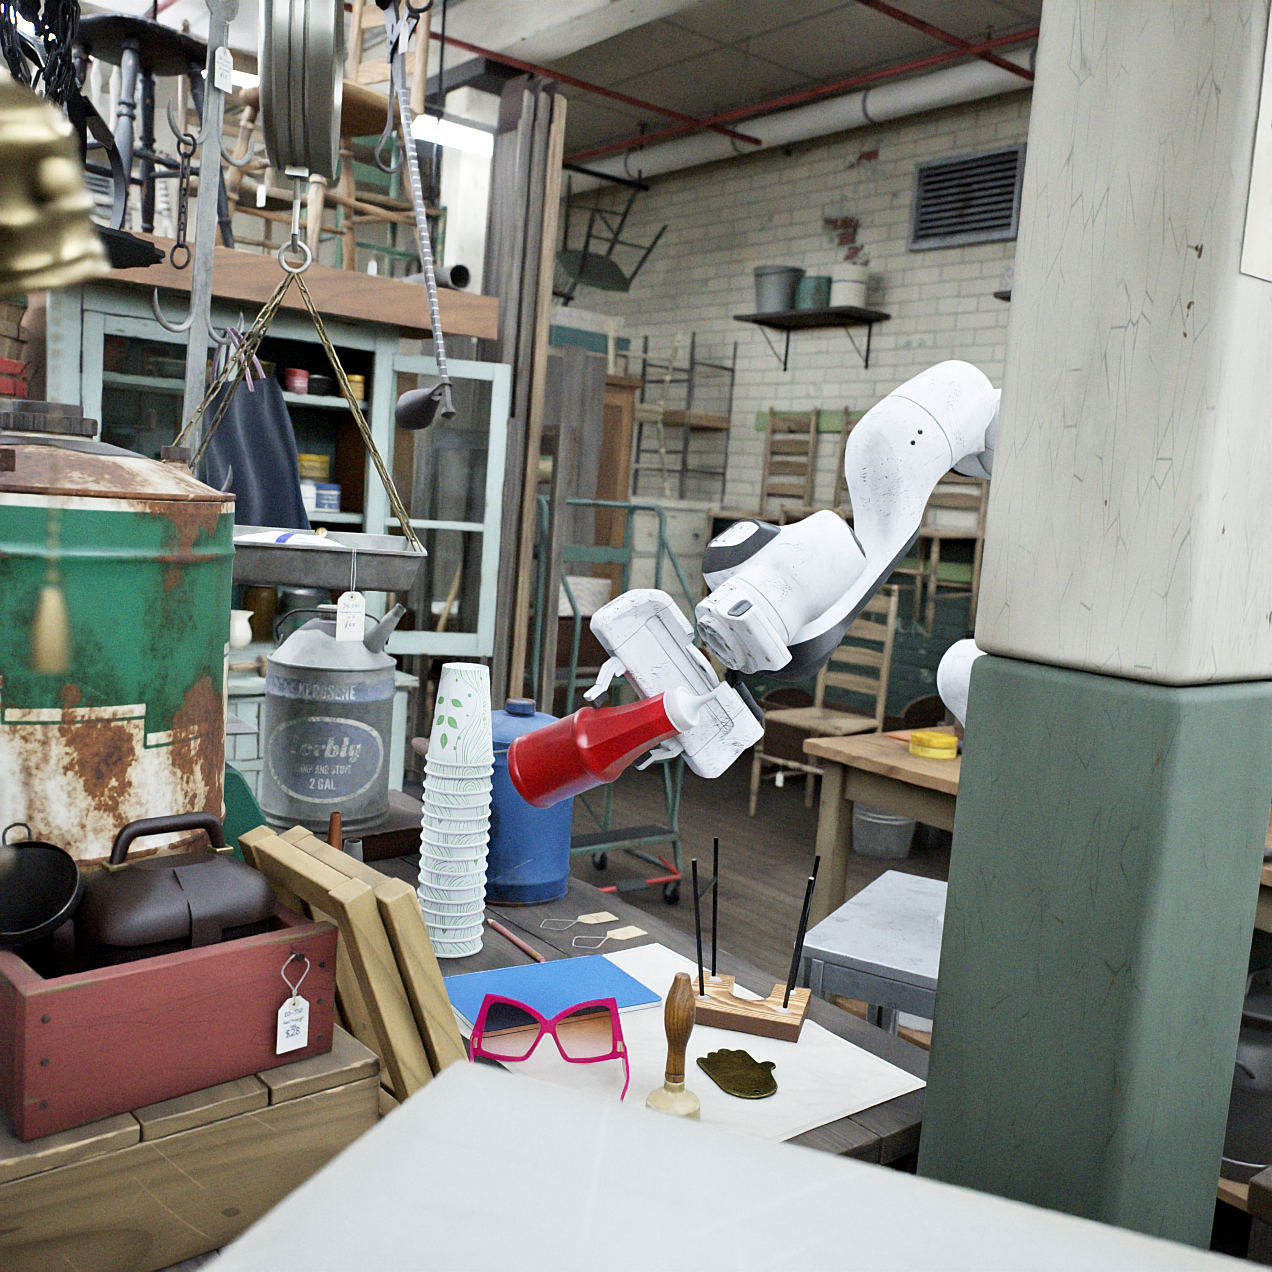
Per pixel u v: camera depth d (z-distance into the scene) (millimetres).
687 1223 411
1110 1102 915
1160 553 879
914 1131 1125
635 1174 438
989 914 995
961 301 5676
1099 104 911
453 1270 378
